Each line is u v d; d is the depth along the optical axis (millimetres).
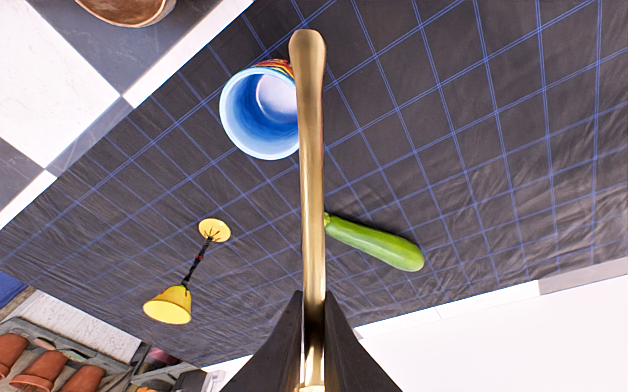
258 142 256
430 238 426
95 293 565
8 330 1329
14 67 291
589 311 454
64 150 353
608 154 326
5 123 332
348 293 529
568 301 480
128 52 277
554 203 374
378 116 308
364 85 287
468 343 518
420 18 249
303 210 85
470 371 483
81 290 560
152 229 438
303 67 112
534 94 286
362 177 360
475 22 249
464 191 368
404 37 259
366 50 267
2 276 1595
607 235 408
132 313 612
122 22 213
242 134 244
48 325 1400
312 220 83
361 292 525
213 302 569
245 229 430
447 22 250
